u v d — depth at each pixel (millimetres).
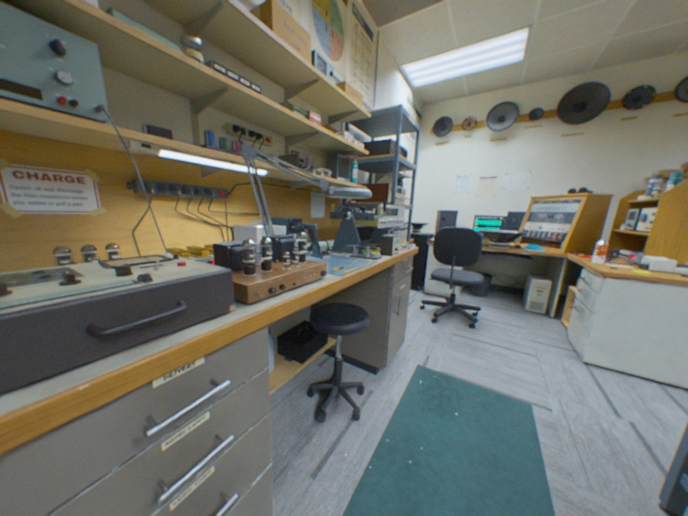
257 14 1075
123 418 386
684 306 1543
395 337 1676
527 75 2876
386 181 2928
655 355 1643
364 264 1106
